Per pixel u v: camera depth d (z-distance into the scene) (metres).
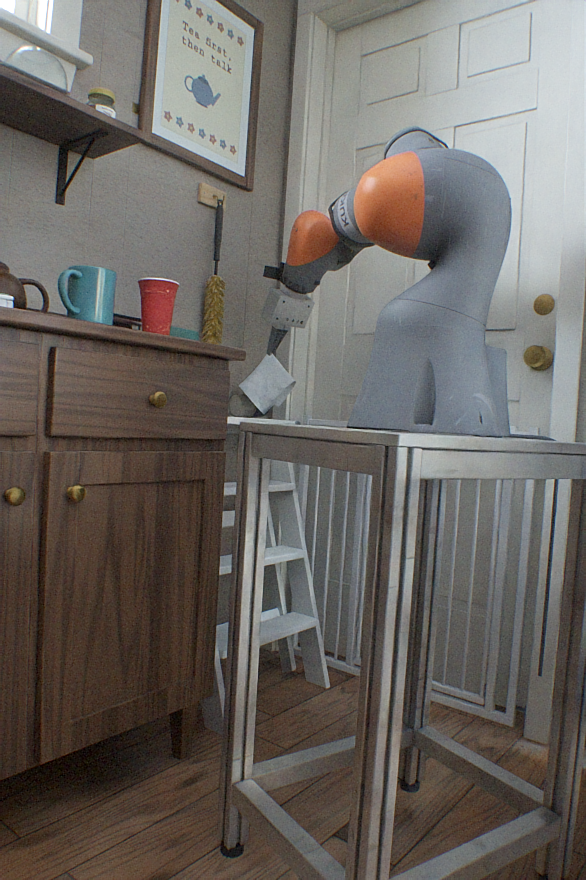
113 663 1.142
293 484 1.850
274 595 1.874
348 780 1.318
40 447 1.016
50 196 1.430
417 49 1.878
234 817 1.048
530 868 1.062
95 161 1.514
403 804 1.241
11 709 0.982
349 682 1.836
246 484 1.027
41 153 1.404
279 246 2.061
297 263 1.669
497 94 1.724
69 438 1.057
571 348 1.492
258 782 1.072
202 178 1.785
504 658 1.699
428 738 1.242
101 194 1.534
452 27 1.806
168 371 1.188
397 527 0.746
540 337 1.652
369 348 1.970
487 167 0.944
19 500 0.945
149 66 1.584
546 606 1.113
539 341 1.653
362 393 0.995
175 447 1.241
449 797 1.273
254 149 1.906
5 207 1.350
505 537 1.620
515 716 1.610
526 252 1.685
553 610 1.510
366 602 0.775
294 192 2.006
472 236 0.938
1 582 0.958
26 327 0.965
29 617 1.020
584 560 0.983
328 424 1.962
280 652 1.858
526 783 1.087
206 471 1.283
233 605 1.051
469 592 1.683
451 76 1.808
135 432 1.138
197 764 1.344
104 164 1.534
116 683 1.150
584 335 1.489
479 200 0.929
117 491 1.126
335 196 2.052
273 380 1.807
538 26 1.662
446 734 1.547
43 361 1.010
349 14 1.969
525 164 1.687
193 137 1.731
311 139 2.012
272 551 1.784
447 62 1.816
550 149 1.636
